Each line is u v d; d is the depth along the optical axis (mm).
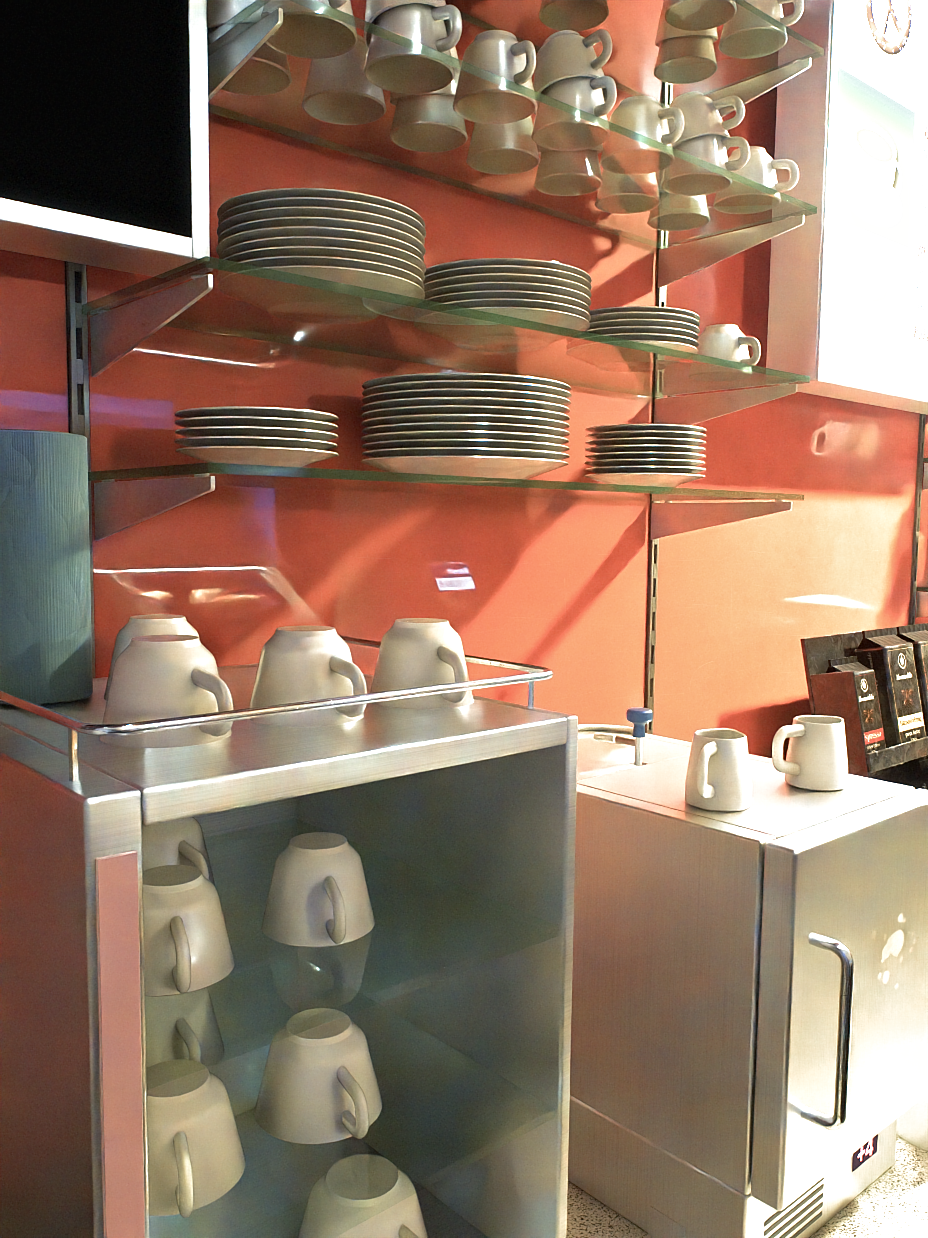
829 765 997
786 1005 828
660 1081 930
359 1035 752
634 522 1479
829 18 1473
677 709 1584
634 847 938
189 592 1026
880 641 1726
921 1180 1034
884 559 1993
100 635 969
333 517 1133
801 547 1787
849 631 1923
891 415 1965
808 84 1502
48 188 774
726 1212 883
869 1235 953
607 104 1012
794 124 1522
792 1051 835
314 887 709
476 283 1009
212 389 1025
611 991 968
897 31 1595
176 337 995
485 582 1294
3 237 798
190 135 843
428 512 1223
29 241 808
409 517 1204
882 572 1992
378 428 1019
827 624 1867
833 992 873
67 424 933
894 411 1972
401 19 885
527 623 1350
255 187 1039
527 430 999
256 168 1038
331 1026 748
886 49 1577
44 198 773
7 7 745
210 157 1004
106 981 511
